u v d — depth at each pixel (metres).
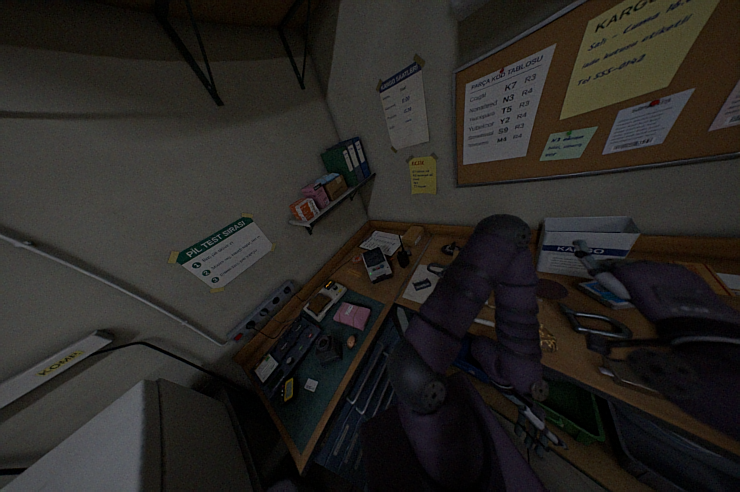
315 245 1.196
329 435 0.699
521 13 0.631
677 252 0.753
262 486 0.616
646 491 0.875
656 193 0.707
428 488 0.385
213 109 0.771
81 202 0.603
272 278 1.010
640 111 0.623
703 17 0.539
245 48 0.836
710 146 0.619
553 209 0.849
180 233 0.735
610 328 0.635
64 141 0.584
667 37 0.560
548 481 0.988
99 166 0.615
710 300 0.338
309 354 0.853
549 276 0.798
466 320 0.370
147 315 0.710
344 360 0.781
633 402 0.530
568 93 0.652
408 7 0.745
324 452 0.692
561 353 0.613
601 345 0.349
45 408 0.631
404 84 0.870
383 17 0.796
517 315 0.441
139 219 0.668
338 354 0.779
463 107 0.793
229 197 0.829
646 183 0.702
